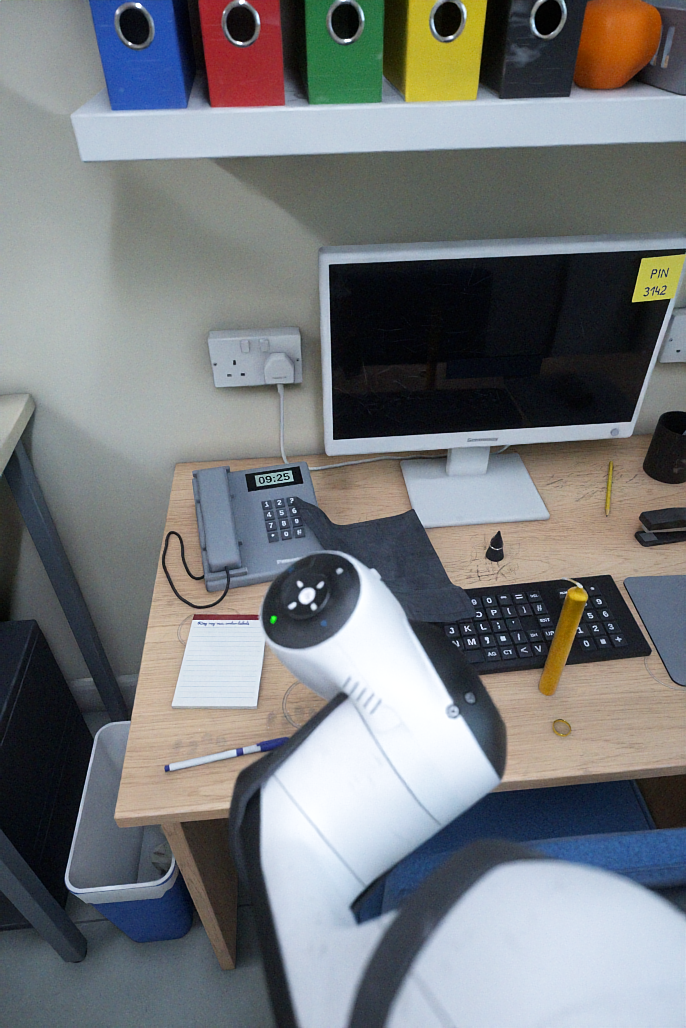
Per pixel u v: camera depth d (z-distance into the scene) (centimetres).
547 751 76.3
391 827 36.6
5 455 98.1
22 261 95.9
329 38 58.7
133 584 140.4
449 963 18.3
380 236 98.2
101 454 118.5
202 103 63.3
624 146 93.2
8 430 100.5
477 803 100.3
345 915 31.5
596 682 83.4
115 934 128.0
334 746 38.2
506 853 21.5
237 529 100.1
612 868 52.1
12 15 77.8
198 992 120.7
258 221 95.3
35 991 121.1
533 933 17.4
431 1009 17.5
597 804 99.6
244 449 120.6
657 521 99.6
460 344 92.8
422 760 36.6
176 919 119.2
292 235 96.9
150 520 129.5
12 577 135.9
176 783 73.9
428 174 93.2
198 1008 118.8
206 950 125.8
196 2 78.6
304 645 38.2
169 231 95.0
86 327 103.1
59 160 88.0
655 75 66.7
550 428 103.7
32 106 83.8
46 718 128.5
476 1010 16.3
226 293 101.6
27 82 82.2
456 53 60.3
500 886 20.0
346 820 36.4
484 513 107.1
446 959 18.5
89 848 114.0
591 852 52.7
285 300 103.2
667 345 110.7
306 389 113.7
